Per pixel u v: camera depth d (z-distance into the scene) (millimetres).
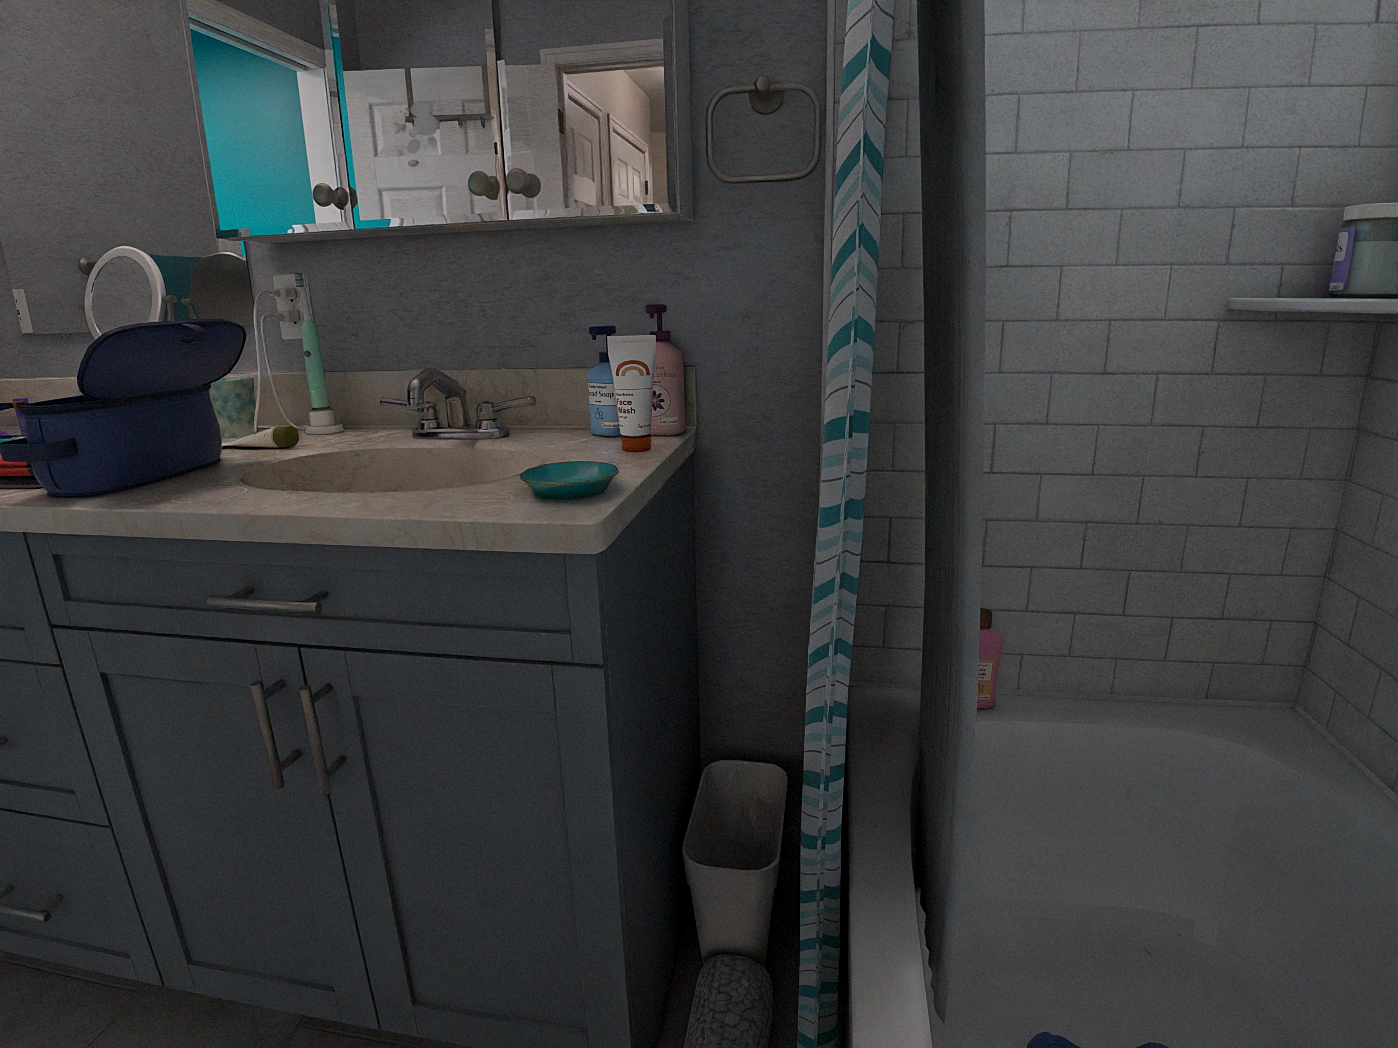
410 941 953
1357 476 1069
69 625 893
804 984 921
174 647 872
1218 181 1017
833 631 746
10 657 928
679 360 1146
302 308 1304
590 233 1191
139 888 1009
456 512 767
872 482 1219
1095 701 1242
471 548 748
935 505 953
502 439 1173
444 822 885
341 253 1270
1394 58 938
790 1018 1124
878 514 1232
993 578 1229
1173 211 1037
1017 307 1108
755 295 1175
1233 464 1117
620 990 904
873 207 656
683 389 1173
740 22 1071
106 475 873
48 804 994
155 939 1035
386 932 945
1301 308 938
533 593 777
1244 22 958
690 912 1333
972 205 651
